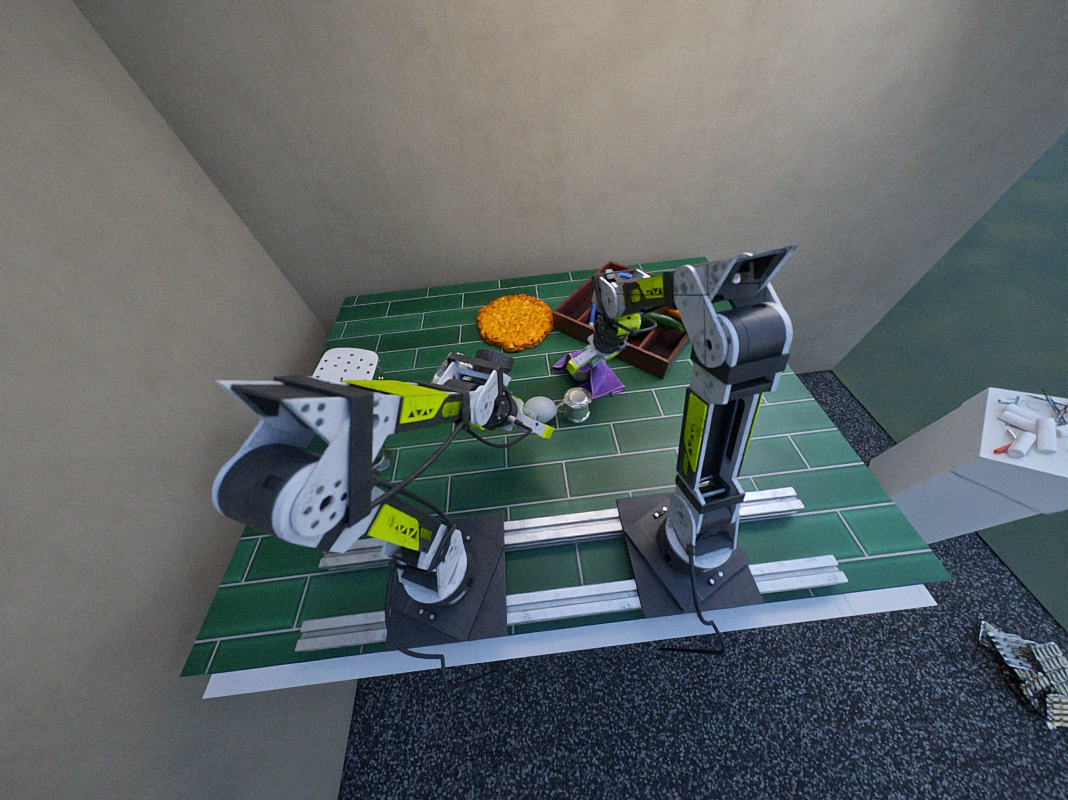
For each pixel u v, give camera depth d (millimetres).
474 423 440
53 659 498
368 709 1158
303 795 905
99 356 597
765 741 1054
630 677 1167
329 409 215
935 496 1158
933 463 1163
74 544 535
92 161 626
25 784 460
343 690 1116
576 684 1164
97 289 607
